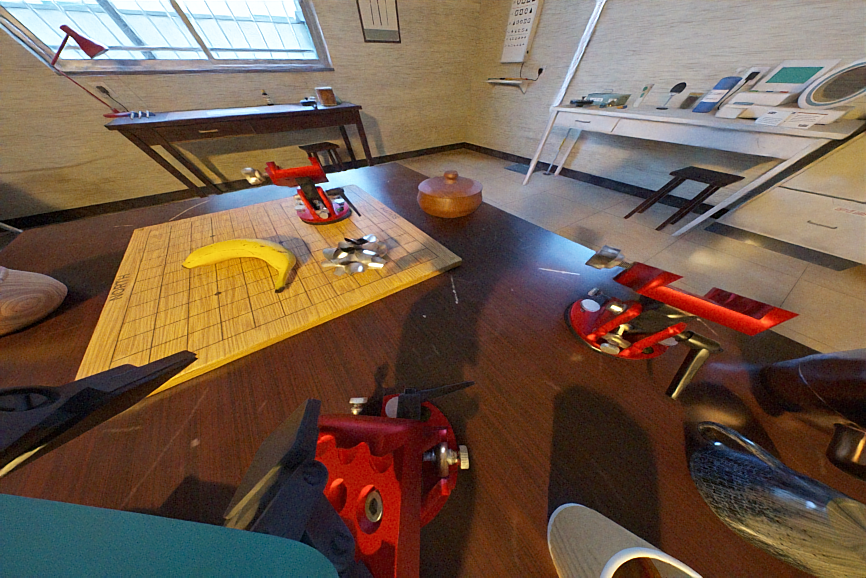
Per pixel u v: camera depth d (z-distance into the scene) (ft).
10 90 4.083
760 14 3.619
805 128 3.071
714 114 4.029
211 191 6.825
